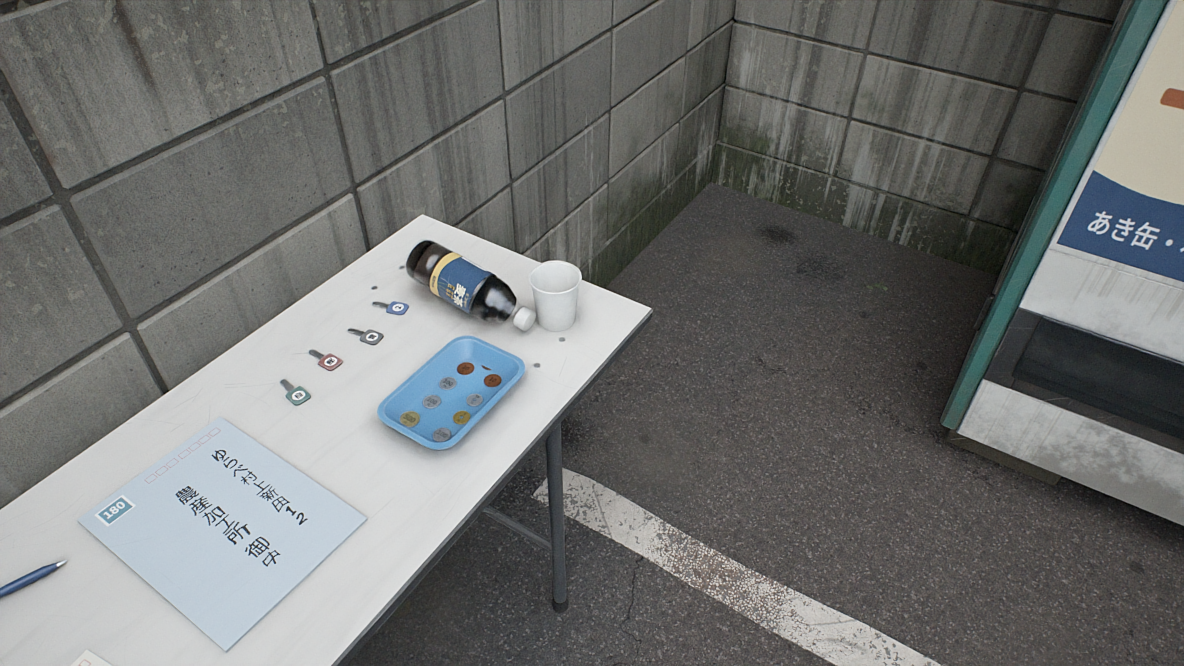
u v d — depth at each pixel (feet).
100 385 3.334
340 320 3.682
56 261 2.986
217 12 3.161
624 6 5.852
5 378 2.986
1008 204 7.236
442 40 4.332
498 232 5.537
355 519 2.862
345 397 3.323
